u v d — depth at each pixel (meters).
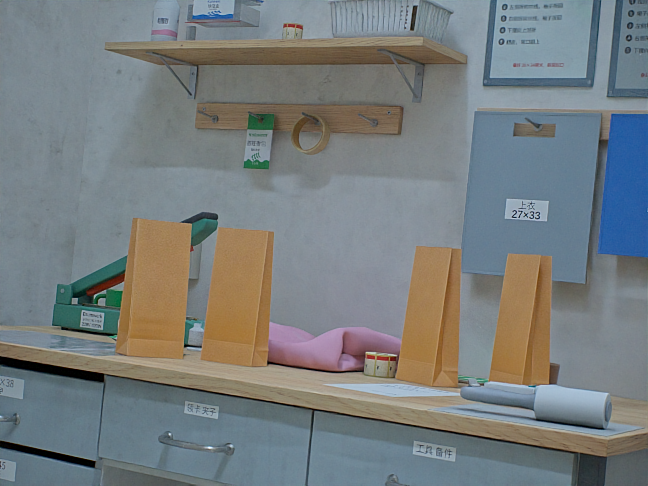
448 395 2.164
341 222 2.846
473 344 2.657
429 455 1.912
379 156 2.805
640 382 2.465
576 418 1.857
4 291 3.075
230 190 3.014
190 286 3.057
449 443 1.897
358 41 2.617
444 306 2.347
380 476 1.954
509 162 2.598
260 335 2.399
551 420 1.880
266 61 2.929
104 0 3.264
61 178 3.208
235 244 2.405
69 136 3.221
